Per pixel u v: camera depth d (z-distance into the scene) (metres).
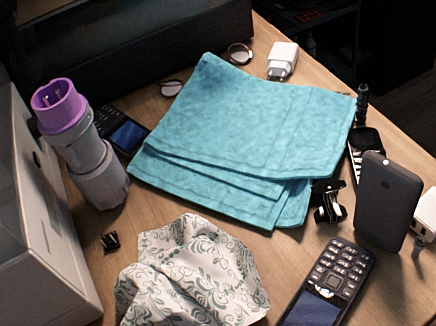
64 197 0.396
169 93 0.552
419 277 0.365
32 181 0.303
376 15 1.632
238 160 0.449
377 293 0.354
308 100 0.522
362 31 2.087
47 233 0.279
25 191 0.272
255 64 0.607
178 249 0.324
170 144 0.463
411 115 1.760
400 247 0.370
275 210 0.411
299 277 0.366
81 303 0.284
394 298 0.349
